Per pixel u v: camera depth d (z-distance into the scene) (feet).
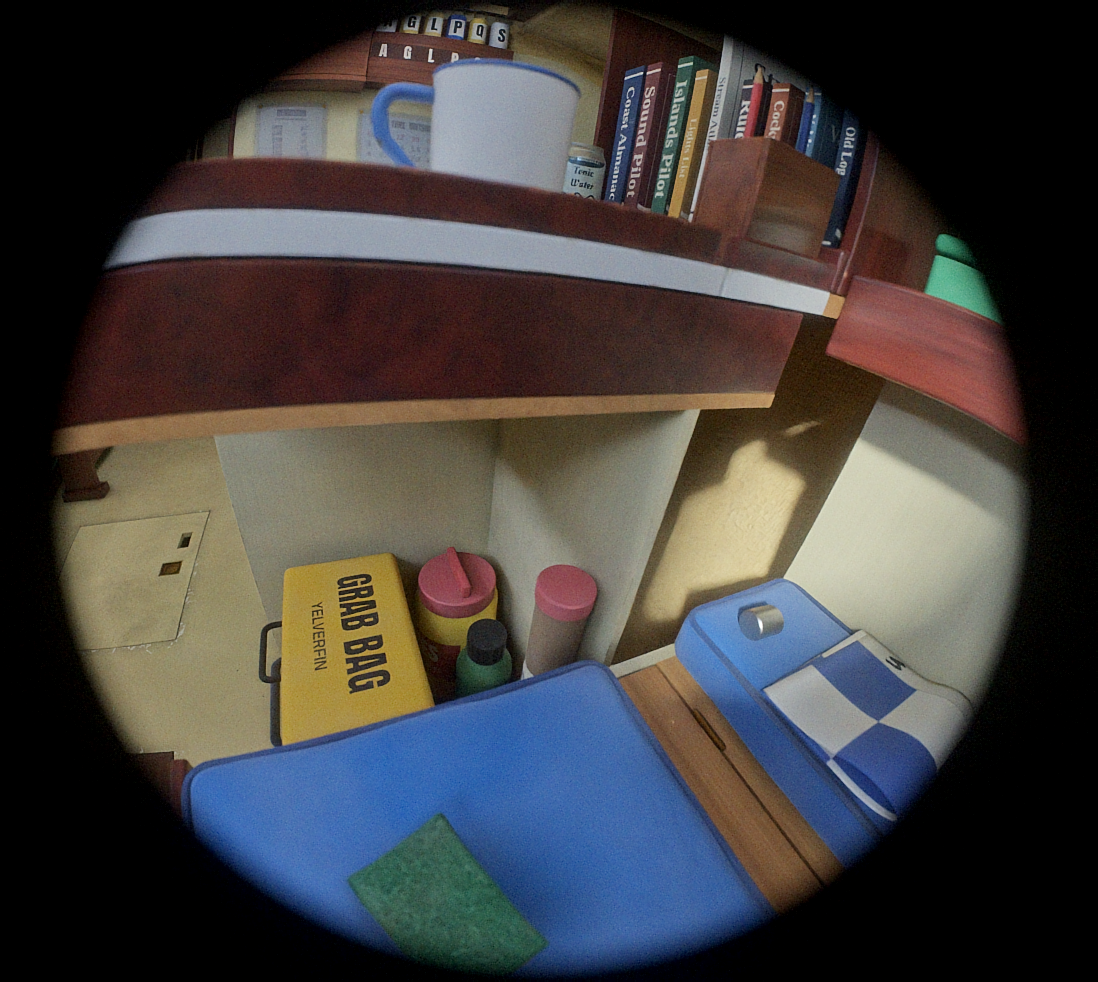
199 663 2.563
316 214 0.543
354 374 0.679
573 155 1.563
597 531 1.493
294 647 1.685
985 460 1.020
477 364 0.758
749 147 0.843
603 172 1.637
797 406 2.277
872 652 1.299
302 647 1.692
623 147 1.786
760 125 1.207
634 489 1.276
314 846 0.704
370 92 2.134
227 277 0.532
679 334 0.910
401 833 0.755
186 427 0.605
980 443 1.029
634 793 0.886
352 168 0.530
